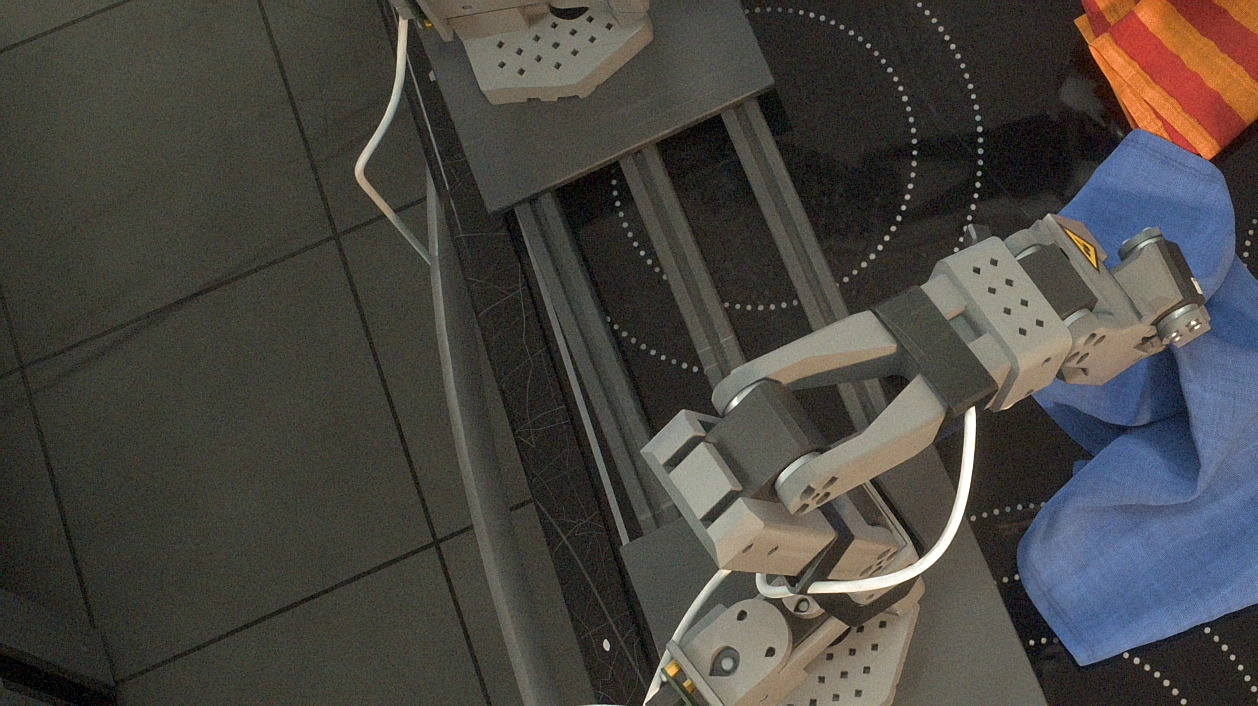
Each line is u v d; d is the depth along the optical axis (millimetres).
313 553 1920
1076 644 957
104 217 2010
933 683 935
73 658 1794
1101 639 957
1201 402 934
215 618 1903
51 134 2034
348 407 1959
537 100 1013
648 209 1004
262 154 2029
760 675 861
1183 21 1034
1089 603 971
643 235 1024
